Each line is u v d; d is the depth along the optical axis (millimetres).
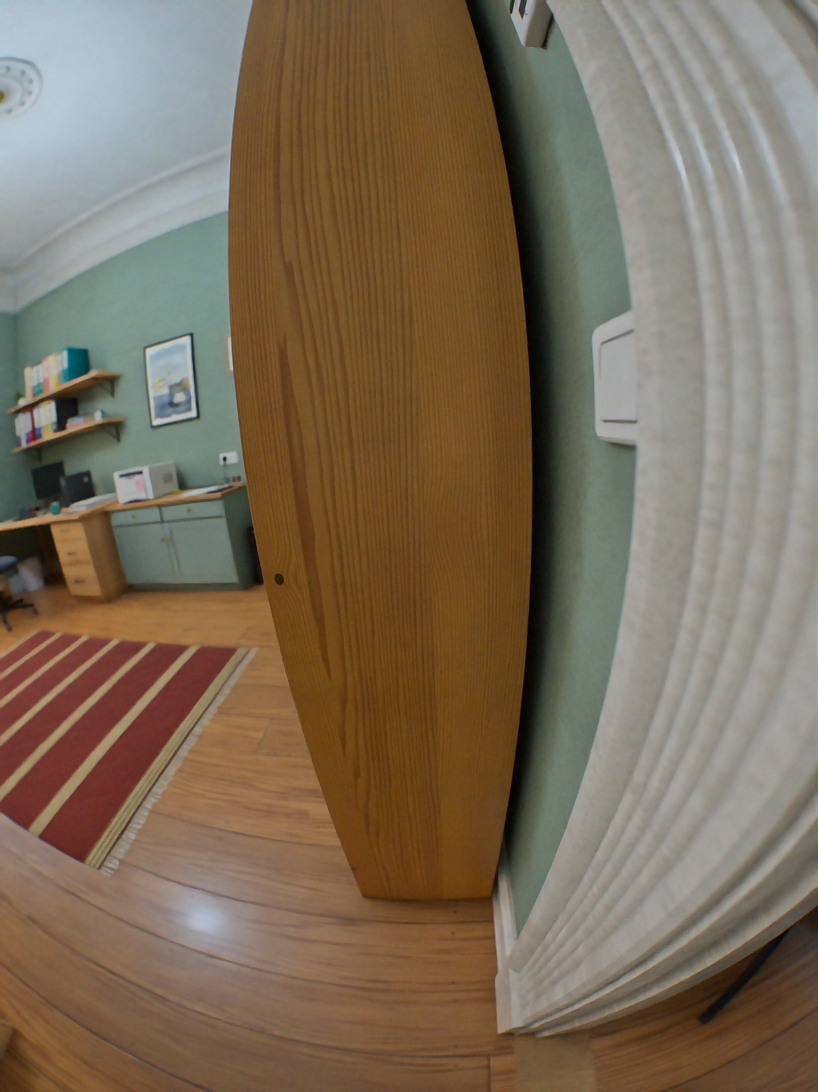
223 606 2368
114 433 2757
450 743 500
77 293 2355
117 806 864
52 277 2284
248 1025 340
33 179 1142
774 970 229
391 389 367
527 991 288
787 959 233
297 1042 320
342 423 380
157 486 2501
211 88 1107
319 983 467
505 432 373
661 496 149
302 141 280
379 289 336
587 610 314
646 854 147
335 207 309
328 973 493
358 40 218
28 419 2450
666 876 124
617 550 252
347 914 645
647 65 63
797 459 78
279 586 440
